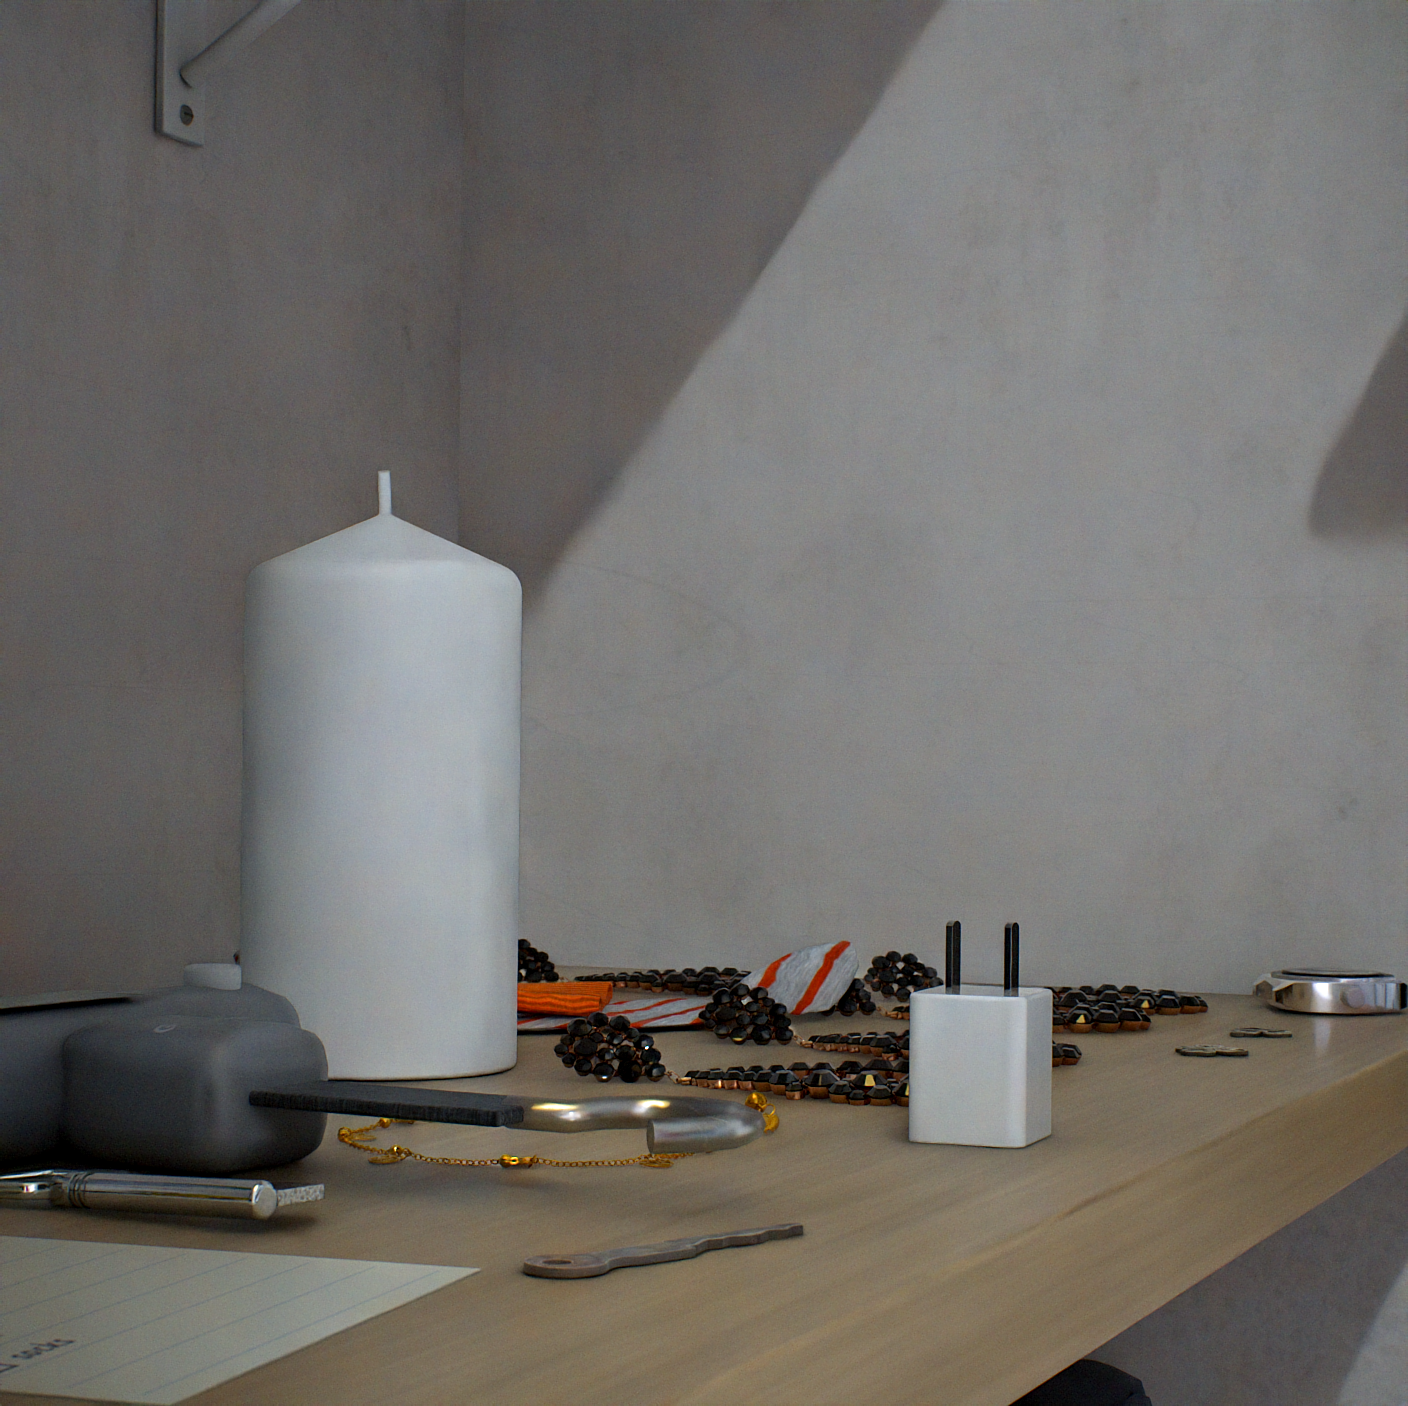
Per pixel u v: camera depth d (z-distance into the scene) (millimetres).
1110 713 1032
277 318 1019
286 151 1024
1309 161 1008
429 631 707
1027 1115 596
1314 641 1004
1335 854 999
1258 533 1013
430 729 707
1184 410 1024
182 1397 354
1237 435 1016
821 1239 478
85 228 916
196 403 973
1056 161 1045
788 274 1086
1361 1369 964
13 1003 558
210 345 981
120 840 934
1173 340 1026
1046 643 1043
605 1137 604
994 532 1051
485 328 1138
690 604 1099
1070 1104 671
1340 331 1003
